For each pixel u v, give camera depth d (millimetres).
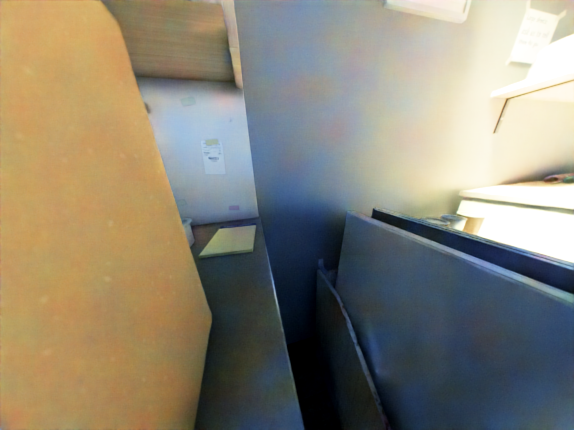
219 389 103
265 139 444
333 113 466
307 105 441
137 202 71
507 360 195
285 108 430
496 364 204
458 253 254
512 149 718
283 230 559
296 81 415
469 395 233
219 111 370
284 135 453
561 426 162
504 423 200
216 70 312
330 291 508
